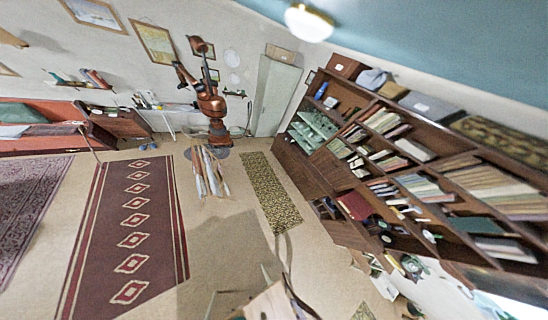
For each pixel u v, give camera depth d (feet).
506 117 2.463
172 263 4.251
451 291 3.937
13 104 4.373
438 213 3.131
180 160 7.056
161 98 6.312
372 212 4.889
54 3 3.309
